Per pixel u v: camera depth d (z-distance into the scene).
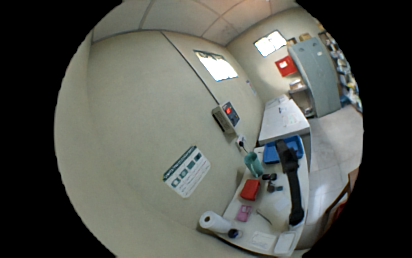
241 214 0.461
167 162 0.453
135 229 0.080
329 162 0.492
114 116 0.313
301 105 1.647
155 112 0.477
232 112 0.799
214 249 0.184
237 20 0.922
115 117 0.316
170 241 0.125
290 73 1.329
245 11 0.627
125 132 0.344
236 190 0.728
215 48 1.419
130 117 0.375
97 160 0.140
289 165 0.305
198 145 0.611
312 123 1.277
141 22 0.321
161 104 0.512
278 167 0.607
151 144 0.424
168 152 0.473
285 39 0.950
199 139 0.629
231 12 0.665
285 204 0.323
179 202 0.416
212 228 0.334
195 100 0.699
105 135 0.264
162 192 0.382
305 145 0.665
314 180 0.582
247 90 1.655
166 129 0.499
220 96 0.939
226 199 0.629
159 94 0.516
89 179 0.060
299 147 0.570
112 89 0.308
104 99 0.271
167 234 0.157
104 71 0.251
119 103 0.339
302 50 0.694
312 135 1.110
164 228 0.187
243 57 1.910
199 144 0.618
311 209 0.327
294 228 0.140
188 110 0.633
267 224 0.287
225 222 0.396
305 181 0.329
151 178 0.373
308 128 0.579
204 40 1.261
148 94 0.466
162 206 0.350
